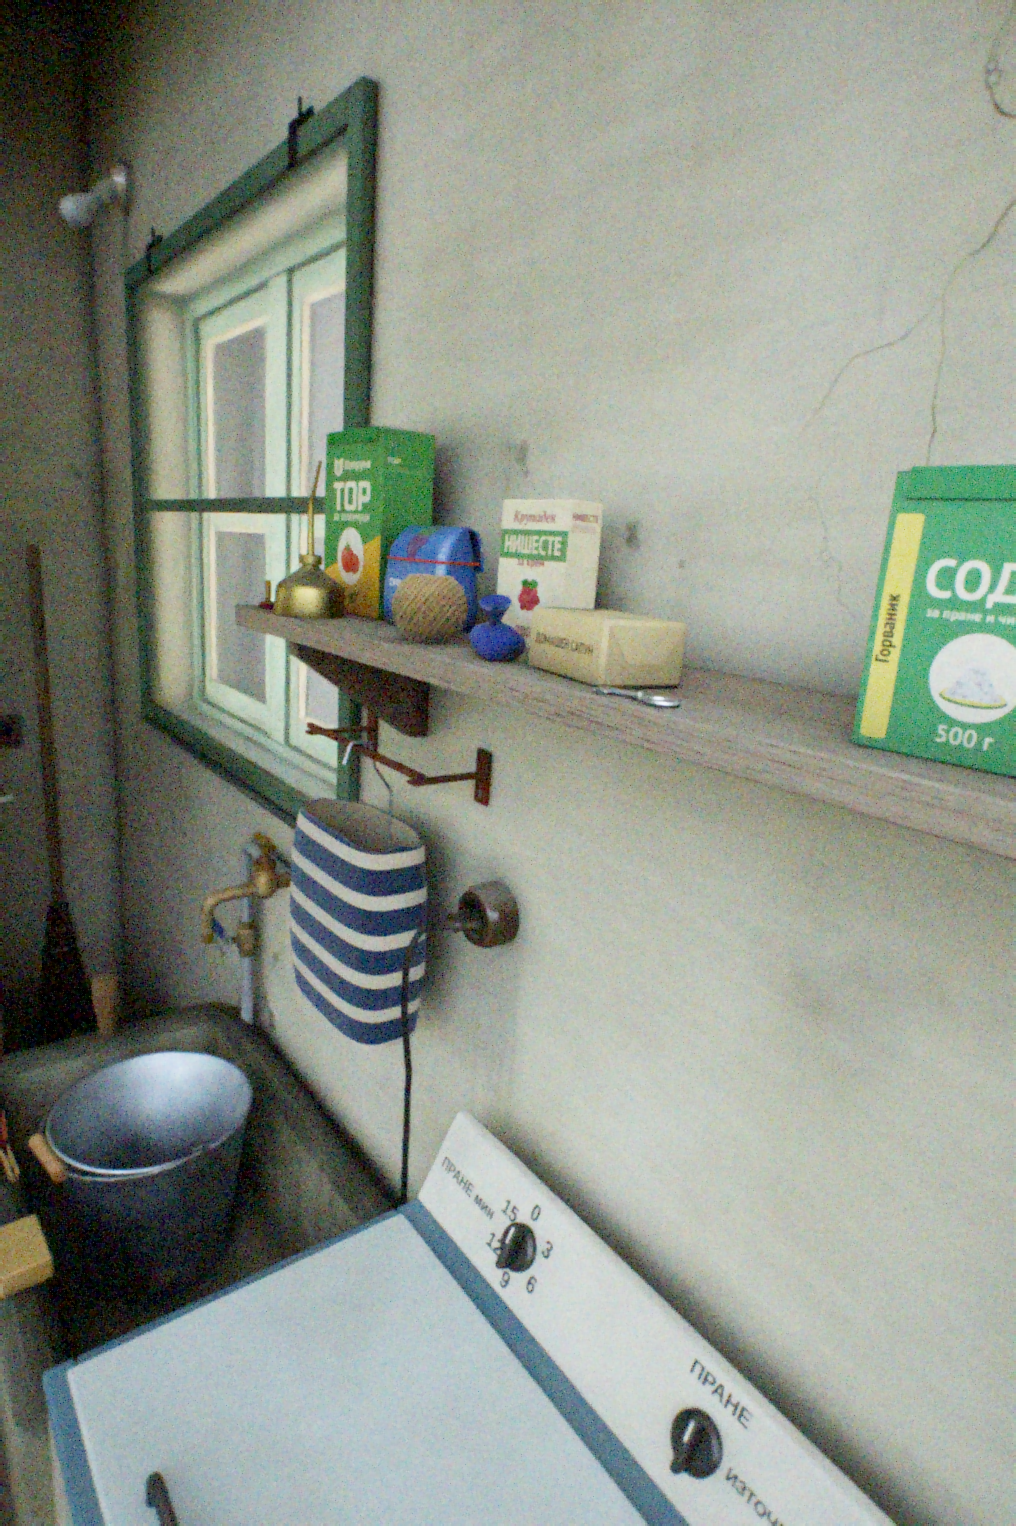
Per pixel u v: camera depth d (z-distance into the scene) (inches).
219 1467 24.82
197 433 59.24
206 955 70.76
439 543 30.45
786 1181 25.44
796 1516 22.90
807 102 21.73
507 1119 37.11
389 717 37.98
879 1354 23.46
